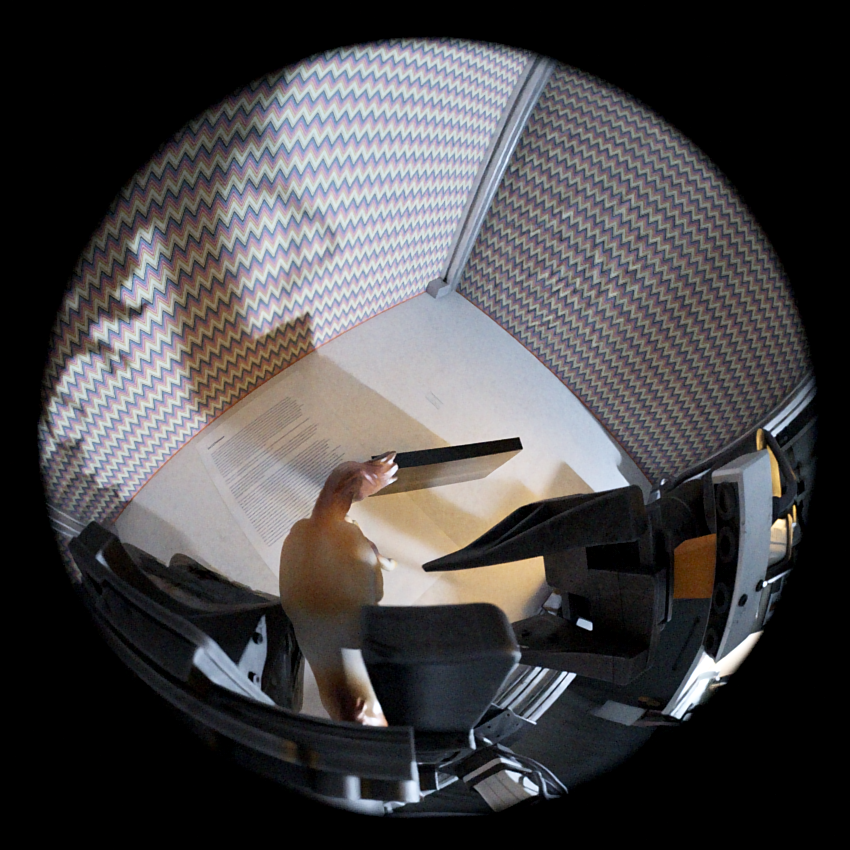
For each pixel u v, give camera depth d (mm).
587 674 94
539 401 663
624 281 442
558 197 416
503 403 634
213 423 466
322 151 230
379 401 568
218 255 254
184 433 413
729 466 66
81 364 134
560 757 645
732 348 313
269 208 258
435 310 715
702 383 414
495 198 508
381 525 470
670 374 472
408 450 539
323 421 524
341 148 243
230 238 249
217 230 223
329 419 528
